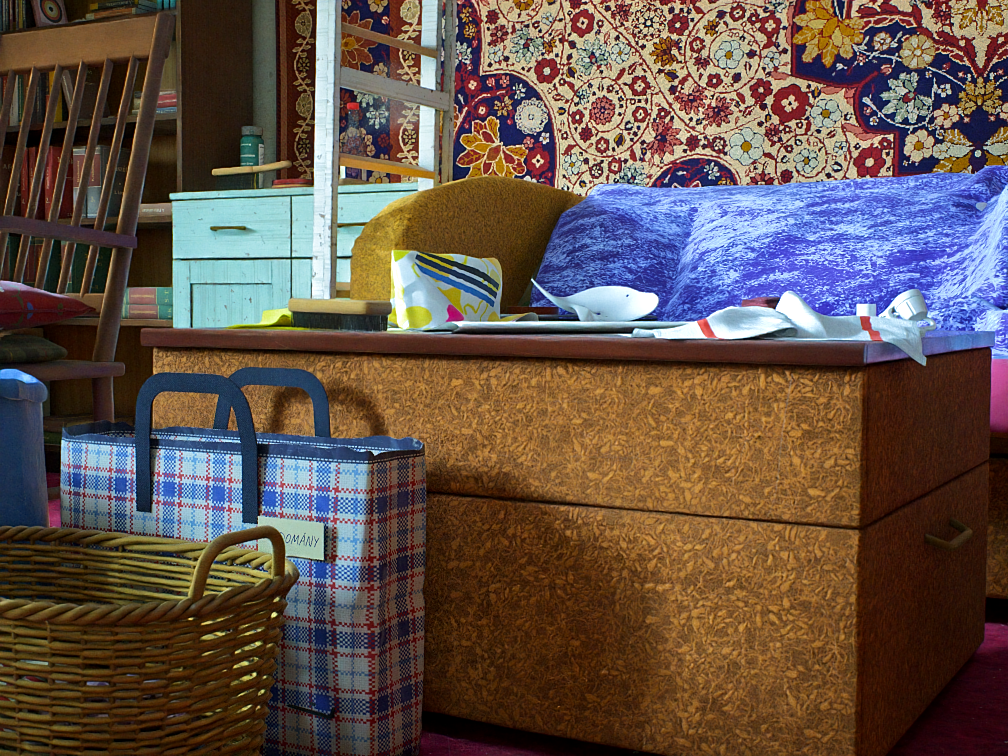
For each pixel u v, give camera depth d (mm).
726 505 1441
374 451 1598
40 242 4063
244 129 3952
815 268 2652
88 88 4041
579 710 1538
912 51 3064
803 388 1396
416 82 3703
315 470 1487
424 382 1620
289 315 1807
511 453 1566
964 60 3004
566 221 3067
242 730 1321
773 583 1420
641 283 2858
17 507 1718
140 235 4212
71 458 1668
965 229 2618
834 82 3155
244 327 1823
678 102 3336
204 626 1243
